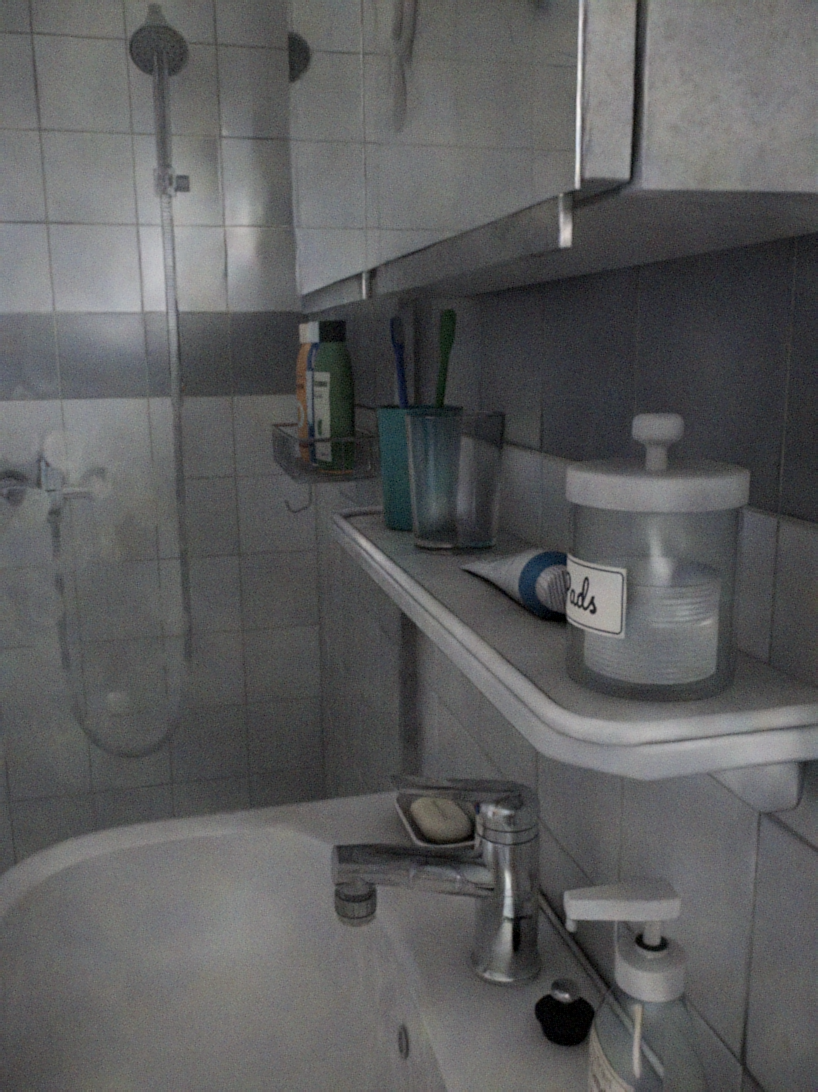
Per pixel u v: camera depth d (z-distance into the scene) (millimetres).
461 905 779
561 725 384
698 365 528
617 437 627
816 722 388
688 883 571
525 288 766
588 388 664
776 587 472
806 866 462
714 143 300
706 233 416
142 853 889
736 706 408
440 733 1092
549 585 515
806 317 438
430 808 882
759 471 480
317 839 892
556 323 711
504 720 875
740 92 299
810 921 461
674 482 394
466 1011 654
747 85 299
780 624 470
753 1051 515
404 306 1062
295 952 898
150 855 891
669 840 591
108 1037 825
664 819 595
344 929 853
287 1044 820
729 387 500
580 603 428
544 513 755
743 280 483
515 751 852
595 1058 500
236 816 932
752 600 492
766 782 436
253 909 911
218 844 907
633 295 595
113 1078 784
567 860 751
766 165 305
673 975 471
